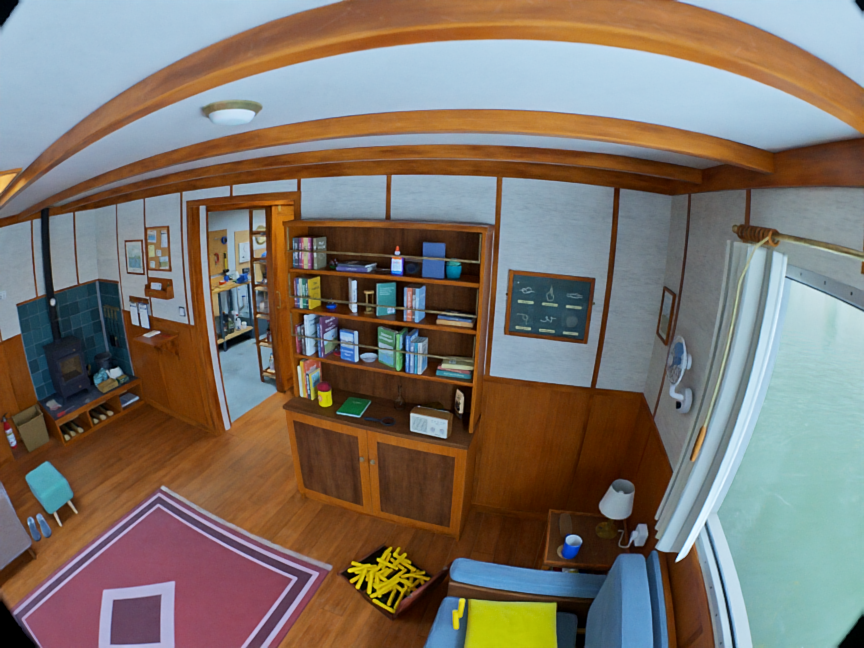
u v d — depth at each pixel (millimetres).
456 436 2130
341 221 2059
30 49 163
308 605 1680
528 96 764
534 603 1297
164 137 977
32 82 248
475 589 1427
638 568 1071
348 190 2266
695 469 889
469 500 2484
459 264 2074
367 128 1004
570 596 1312
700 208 1366
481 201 2076
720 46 255
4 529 840
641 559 1111
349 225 2051
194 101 678
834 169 439
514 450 2386
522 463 2394
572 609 1329
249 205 3271
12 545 857
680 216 1639
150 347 3240
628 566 1090
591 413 2189
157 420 3245
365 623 1615
